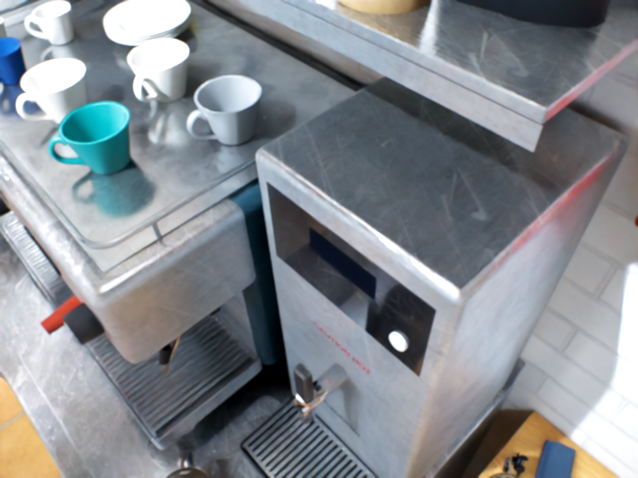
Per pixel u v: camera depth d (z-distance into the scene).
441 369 0.491
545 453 0.881
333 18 0.425
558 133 0.532
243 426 0.916
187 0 0.985
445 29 0.396
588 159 0.505
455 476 1.211
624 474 0.867
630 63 0.514
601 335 0.739
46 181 0.663
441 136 0.534
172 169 0.670
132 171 0.670
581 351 0.787
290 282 0.649
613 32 0.388
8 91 0.803
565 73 0.353
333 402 0.787
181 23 0.870
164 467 0.873
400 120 0.553
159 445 0.815
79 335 0.592
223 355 0.927
